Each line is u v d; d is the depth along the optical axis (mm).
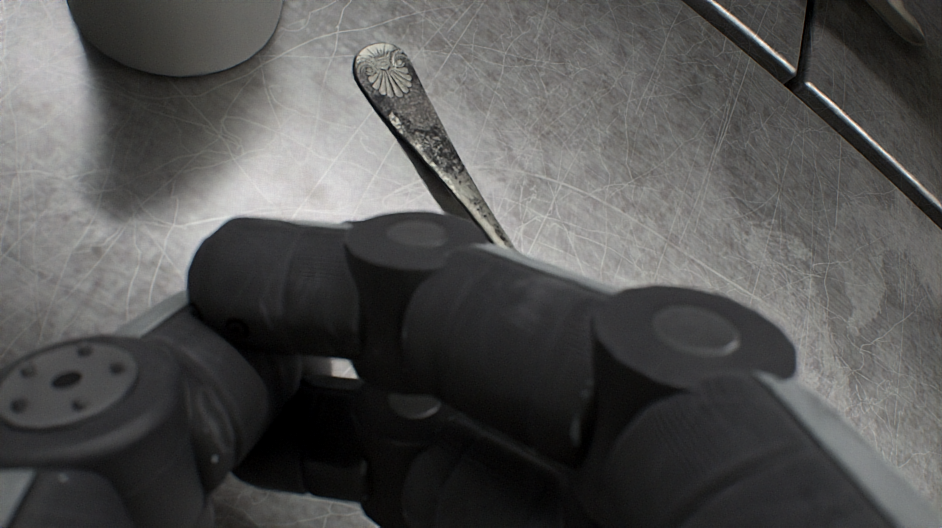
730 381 57
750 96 283
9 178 143
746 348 64
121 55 159
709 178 250
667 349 63
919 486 243
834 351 247
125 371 72
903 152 333
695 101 264
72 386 68
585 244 211
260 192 170
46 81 155
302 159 179
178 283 153
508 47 228
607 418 65
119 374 71
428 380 80
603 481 61
